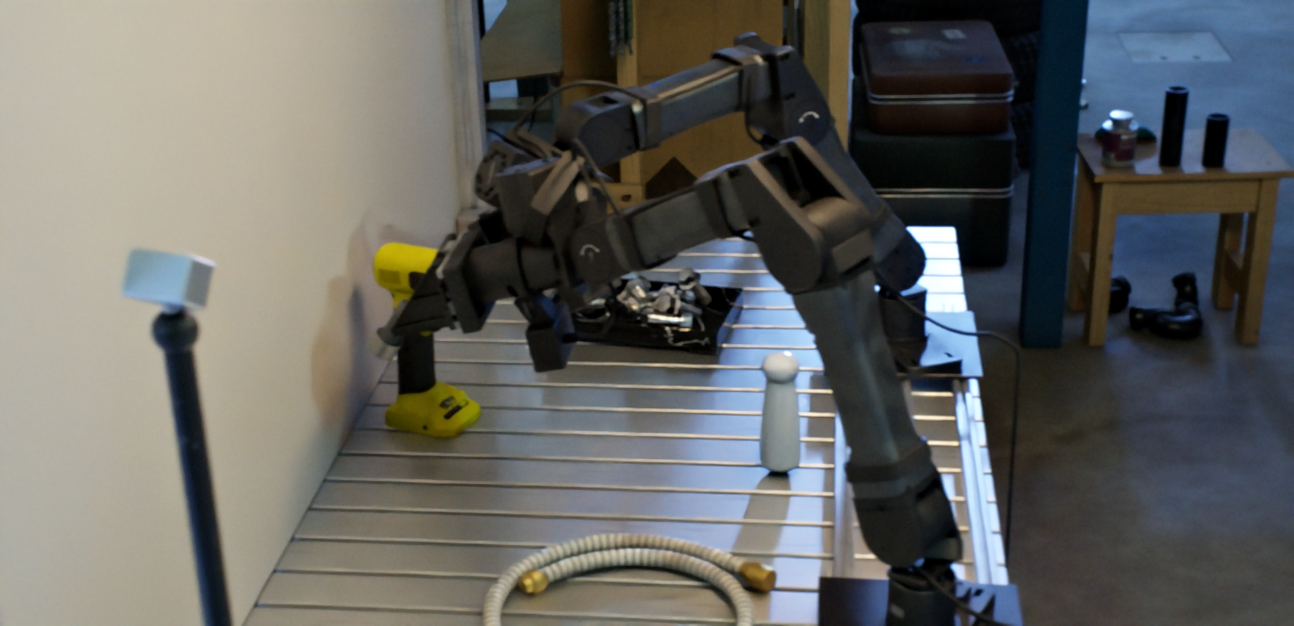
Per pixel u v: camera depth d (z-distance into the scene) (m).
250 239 1.690
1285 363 3.919
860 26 5.179
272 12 1.746
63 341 1.289
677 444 1.994
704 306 2.308
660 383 2.140
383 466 1.973
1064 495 3.424
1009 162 4.376
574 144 1.657
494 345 2.259
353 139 2.042
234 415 1.655
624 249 1.619
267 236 1.740
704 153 3.422
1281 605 3.062
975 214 4.434
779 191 1.476
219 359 1.612
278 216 1.773
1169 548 3.238
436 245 2.474
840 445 1.936
